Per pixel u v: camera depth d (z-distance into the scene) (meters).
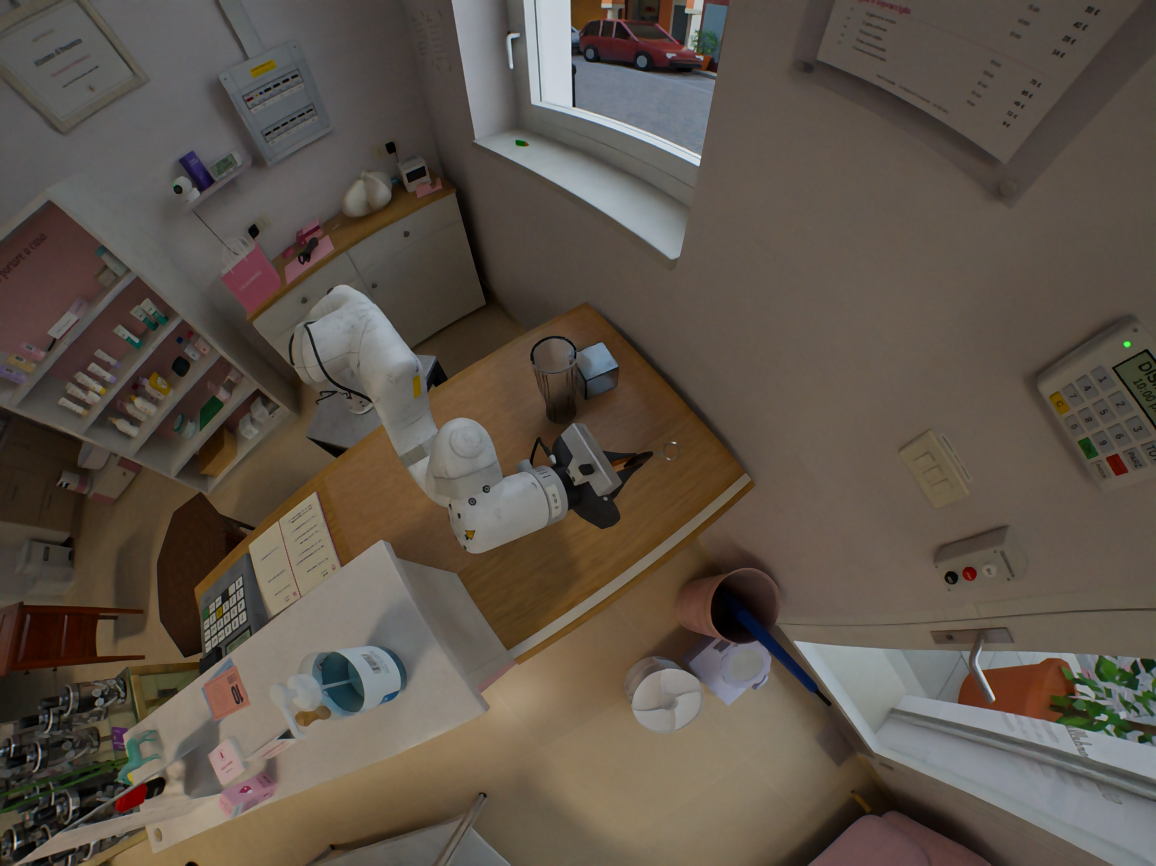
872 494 0.508
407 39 0.670
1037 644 0.223
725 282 0.561
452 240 1.383
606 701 1.198
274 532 0.665
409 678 0.340
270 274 0.911
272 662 0.321
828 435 0.548
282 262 1.056
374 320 0.425
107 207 0.346
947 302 0.247
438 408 0.805
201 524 0.803
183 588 0.698
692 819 0.948
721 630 1.191
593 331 0.889
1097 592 0.142
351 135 0.904
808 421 0.576
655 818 0.960
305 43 0.471
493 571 0.675
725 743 1.104
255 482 1.495
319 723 0.296
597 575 0.676
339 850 0.738
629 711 1.180
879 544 0.536
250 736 0.262
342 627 0.357
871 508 0.523
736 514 1.005
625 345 0.877
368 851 0.648
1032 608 0.231
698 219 0.513
